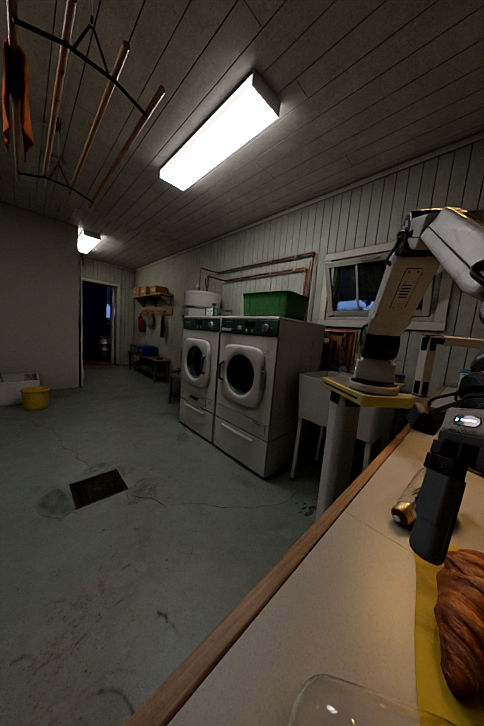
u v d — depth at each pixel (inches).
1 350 125.23
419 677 7.02
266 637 7.69
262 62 47.67
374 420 54.67
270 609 8.49
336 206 86.14
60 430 92.12
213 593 39.64
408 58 44.94
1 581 38.72
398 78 48.46
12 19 29.63
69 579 39.88
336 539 11.72
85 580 39.94
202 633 34.30
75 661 30.40
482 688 6.61
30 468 67.80
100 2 40.84
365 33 41.85
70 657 30.72
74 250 140.87
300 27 41.79
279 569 9.95
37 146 76.86
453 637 7.26
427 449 23.13
